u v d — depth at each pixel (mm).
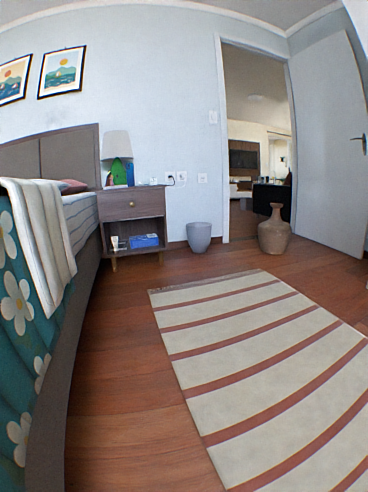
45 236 363
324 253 1529
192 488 227
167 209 1685
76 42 992
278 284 1099
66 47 982
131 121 1392
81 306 707
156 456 311
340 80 1044
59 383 353
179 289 1115
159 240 1577
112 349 682
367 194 1173
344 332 644
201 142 1595
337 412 341
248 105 3944
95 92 1229
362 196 1225
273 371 549
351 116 1105
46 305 332
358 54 780
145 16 1051
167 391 515
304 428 332
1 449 78
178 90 1404
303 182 1886
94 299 1023
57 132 1219
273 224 1501
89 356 635
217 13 1165
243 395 479
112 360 628
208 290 1092
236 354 644
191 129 1540
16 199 262
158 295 1058
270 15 1099
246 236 2111
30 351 241
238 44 1385
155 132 1472
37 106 1109
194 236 1589
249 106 4003
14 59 825
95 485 205
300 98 1583
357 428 263
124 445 333
